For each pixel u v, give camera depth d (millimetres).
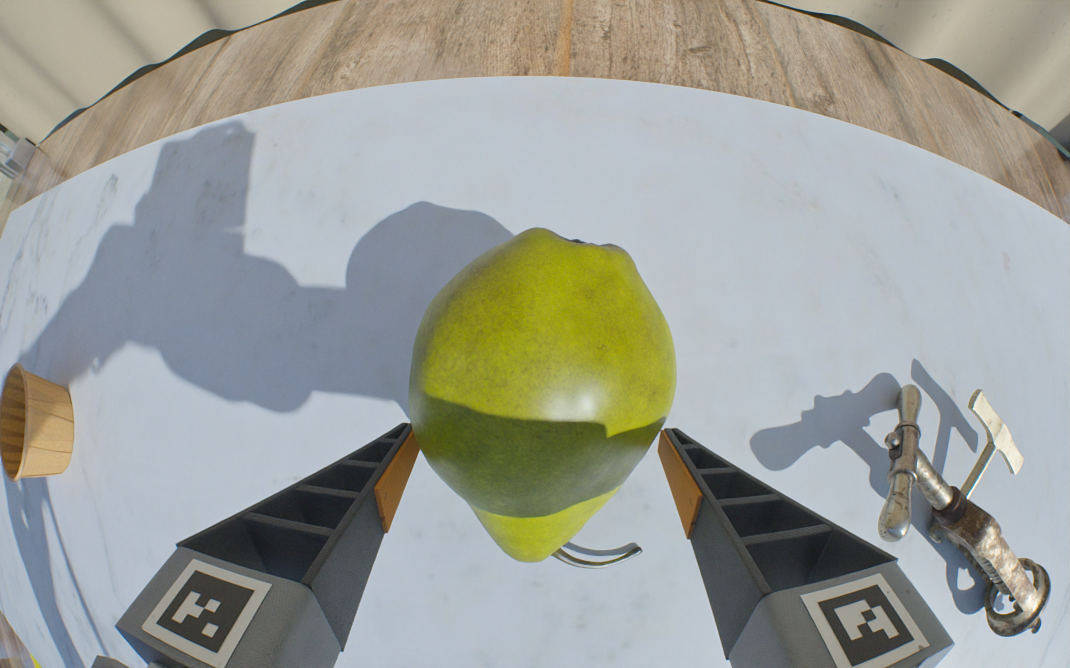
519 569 130
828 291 146
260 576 53
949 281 144
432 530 134
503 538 105
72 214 196
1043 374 126
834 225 153
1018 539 107
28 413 113
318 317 155
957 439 126
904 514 91
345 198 168
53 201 207
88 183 202
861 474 128
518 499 94
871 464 129
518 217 160
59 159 228
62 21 132
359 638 124
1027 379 127
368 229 163
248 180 177
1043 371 127
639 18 191
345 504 80
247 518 67
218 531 62
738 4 195
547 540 104
